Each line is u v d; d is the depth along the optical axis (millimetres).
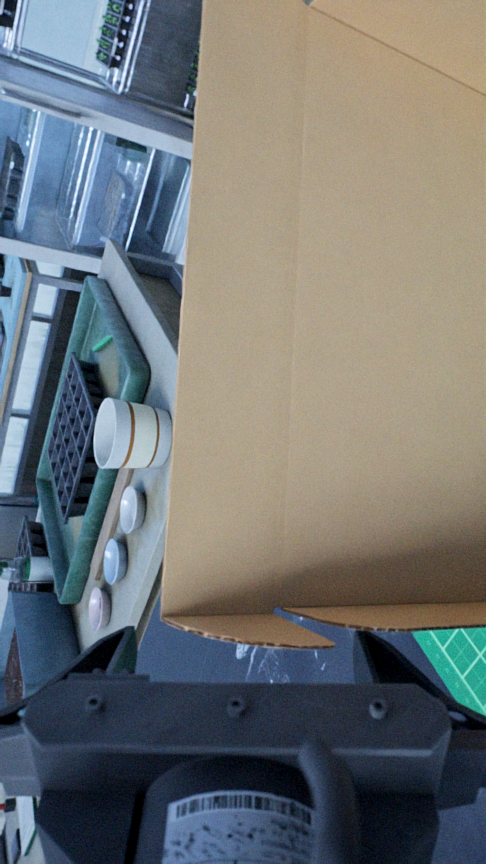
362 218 279
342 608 250
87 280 1510
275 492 247
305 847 166
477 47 293
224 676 791
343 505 262
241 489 240
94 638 1362
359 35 286
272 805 170
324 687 183
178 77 3073
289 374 254
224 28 252
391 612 247
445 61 303
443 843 482
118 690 181
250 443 243
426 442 286
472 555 295
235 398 241
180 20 2945
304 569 250
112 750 167
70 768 185
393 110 293
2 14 2320
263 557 242
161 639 965
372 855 174
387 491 273
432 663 505
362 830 180
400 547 275
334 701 179
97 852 174
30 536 1782
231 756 181
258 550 241
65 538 1612
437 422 291
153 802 181
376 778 186
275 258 255
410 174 295
